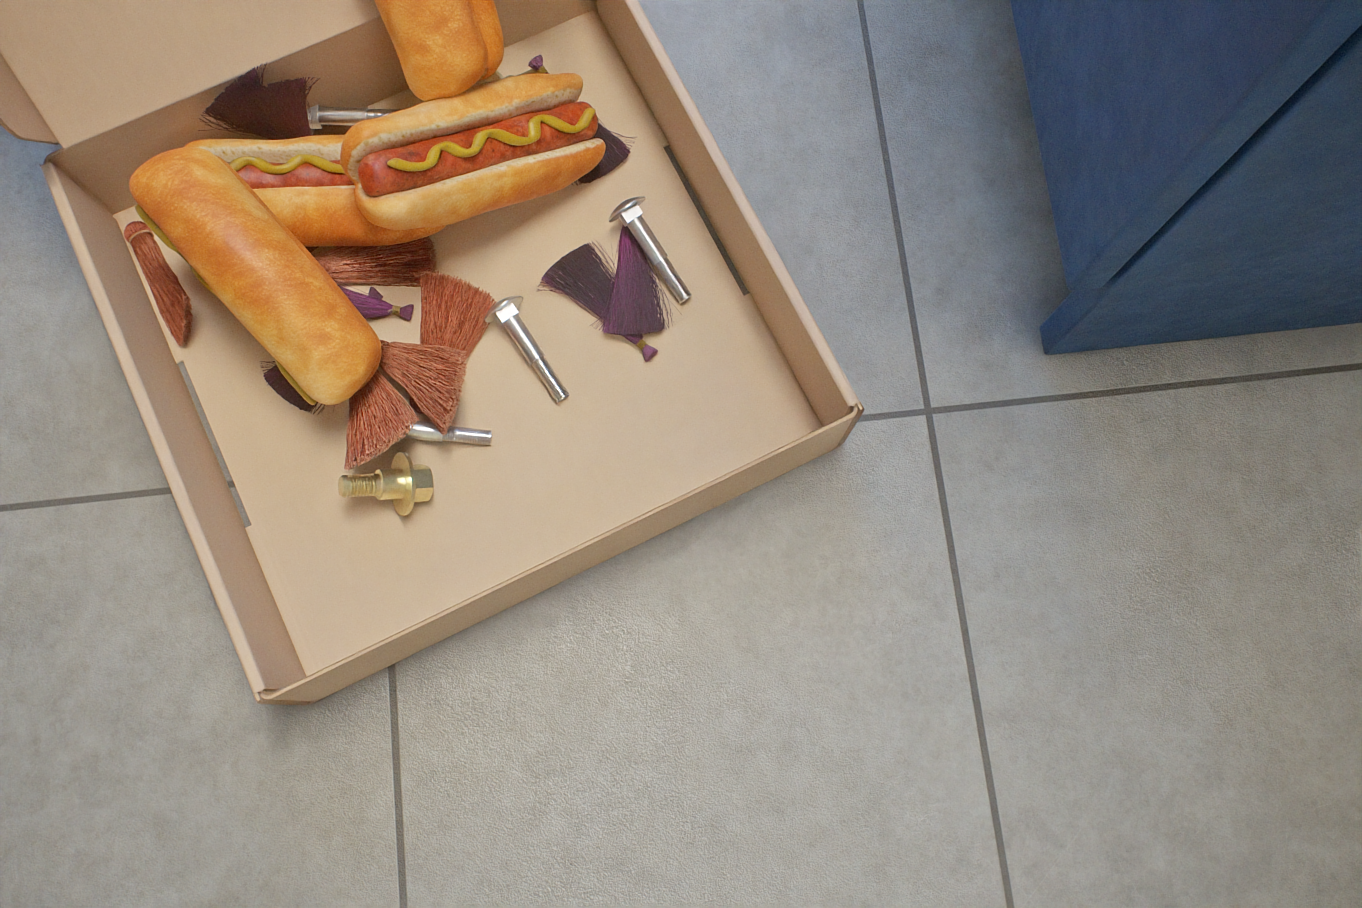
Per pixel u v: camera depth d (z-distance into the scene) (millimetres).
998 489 647
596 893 595
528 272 672
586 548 569
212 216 564
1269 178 451
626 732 614
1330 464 652
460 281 658
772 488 646
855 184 689
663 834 602
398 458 629
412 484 613
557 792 607
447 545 635
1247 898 597
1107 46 490
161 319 664
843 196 687
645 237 658
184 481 572
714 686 620
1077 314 608
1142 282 556
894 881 598
